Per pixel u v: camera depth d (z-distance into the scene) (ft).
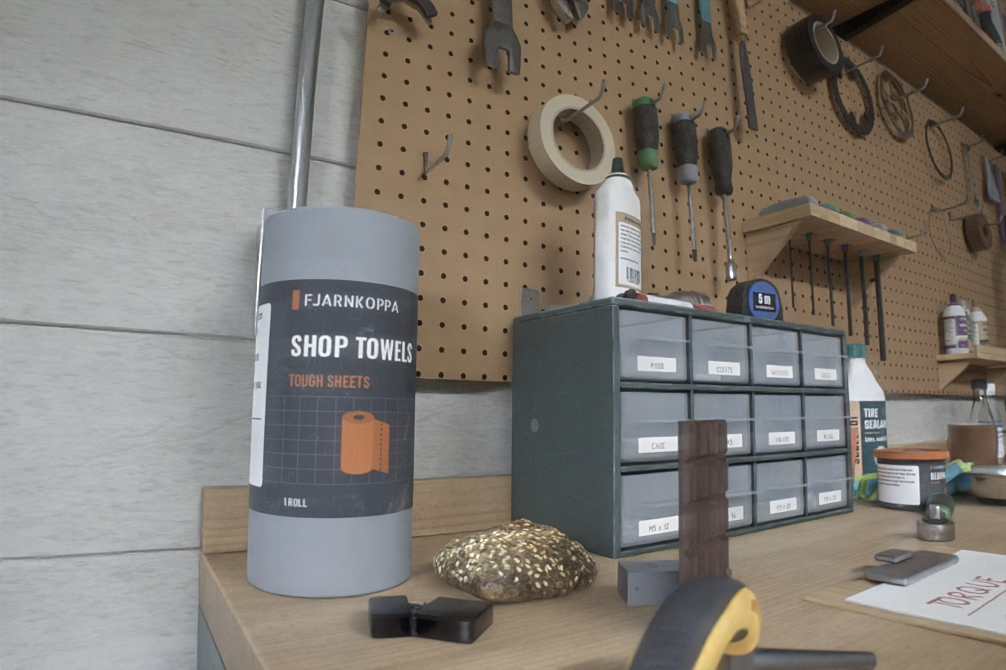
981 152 5.289
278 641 1.033
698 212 2.875
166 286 1.701
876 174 3.973
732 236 2.998
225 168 1.825
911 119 4.336
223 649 1.244
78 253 1.585
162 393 1.665
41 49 1.574
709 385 1.970
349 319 1.377
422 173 2.104
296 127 1.881
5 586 1.405
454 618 1.066
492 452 2.220
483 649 1.031
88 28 1.645
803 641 1.040
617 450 1.725
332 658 0.972
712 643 0.646
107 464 1.569
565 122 2.436
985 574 1.348
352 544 1.319
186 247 1.742
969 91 4.759
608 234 2.066
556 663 0.973
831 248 3.293
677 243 2.767
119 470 1.583
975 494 2.433
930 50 4.230
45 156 1.561
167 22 1.768
